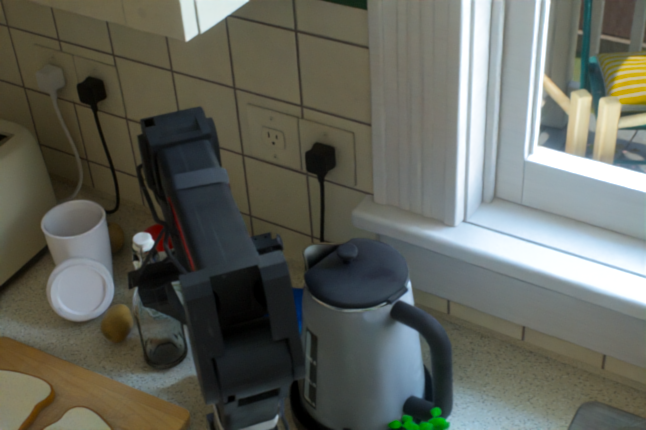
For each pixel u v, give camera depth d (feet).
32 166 4.788
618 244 3.959
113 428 3.949
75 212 4.730
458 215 4.075
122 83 4.816
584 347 4.095
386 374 3.715
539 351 4.276
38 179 4.847
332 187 4.429
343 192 4.409
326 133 4.237
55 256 4.592
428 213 4.144
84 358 4.412
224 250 2.657
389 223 4.165
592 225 4.075
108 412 4.071
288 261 4.854
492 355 4.284
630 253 3.912
